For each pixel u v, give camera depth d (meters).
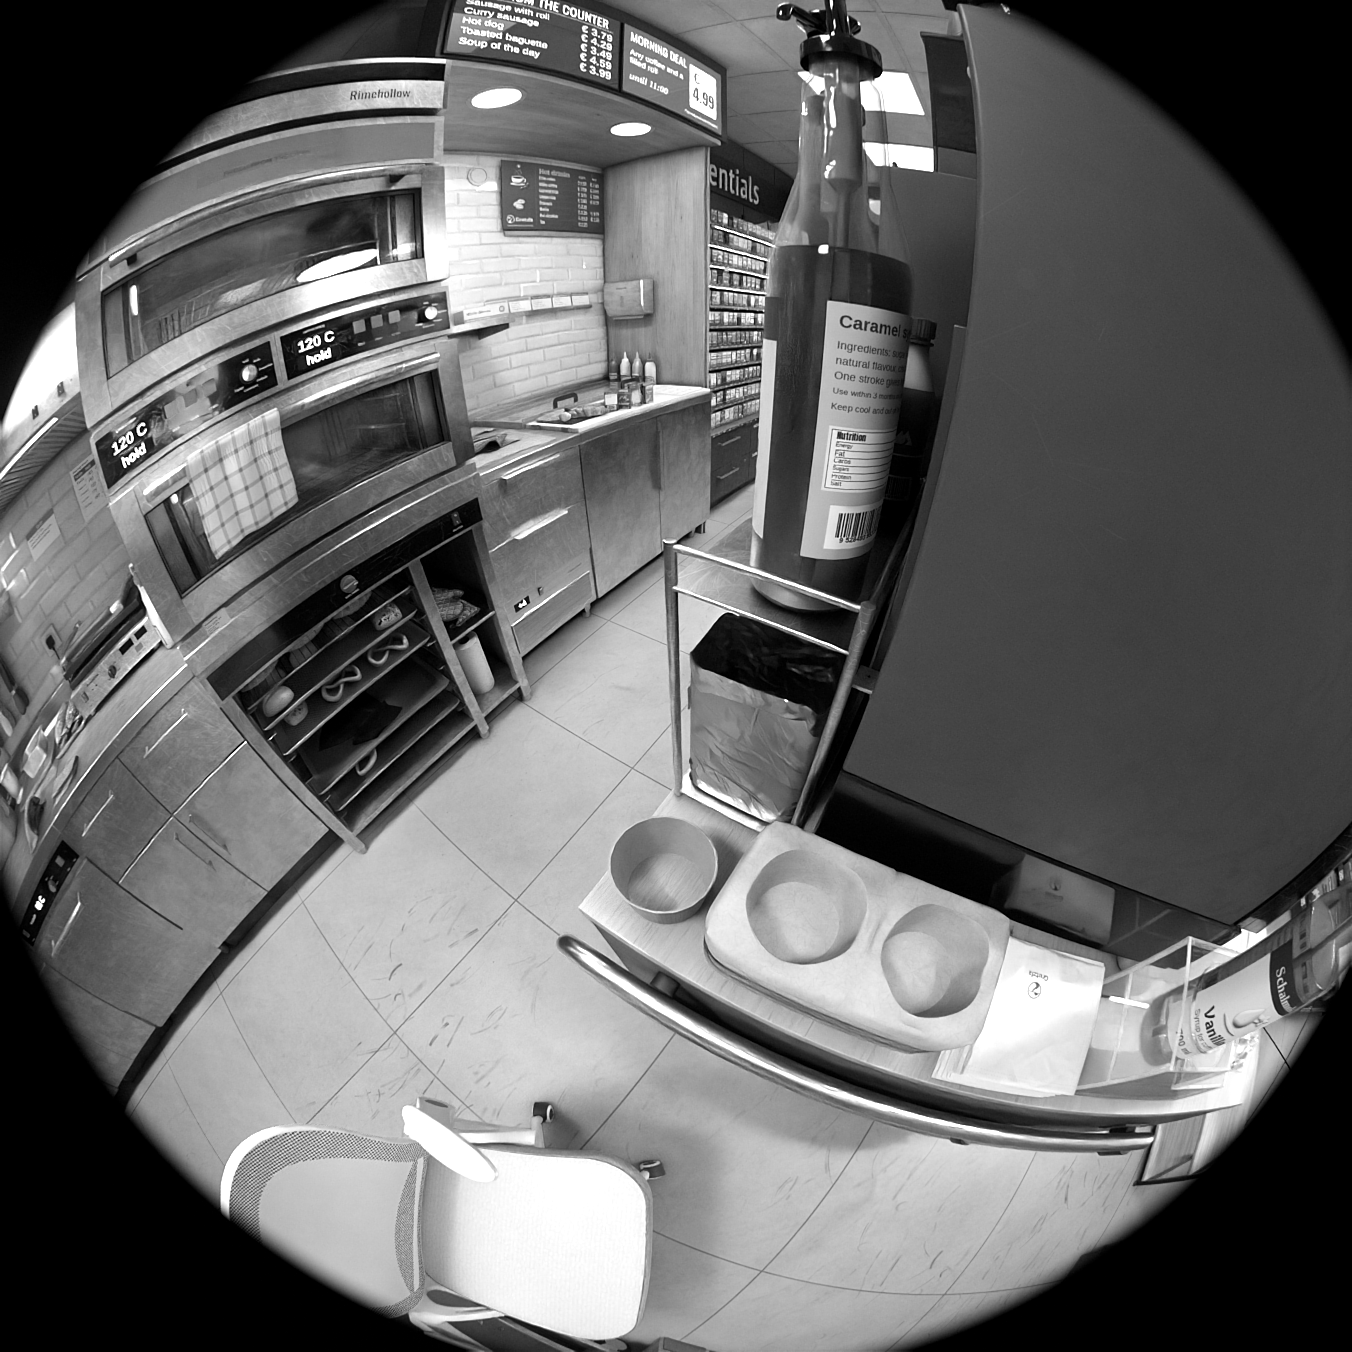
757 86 1.053
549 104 0.717
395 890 1.166
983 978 0.212
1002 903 0.268
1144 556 0.115
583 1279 0.207
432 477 1.069
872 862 0.284
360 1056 0.731
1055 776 0.191
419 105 0.342
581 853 1.328
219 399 0.465
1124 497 0.110
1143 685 0.138
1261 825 0.102
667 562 0.266
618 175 1.523
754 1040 0.475
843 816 0.311
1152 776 0.151
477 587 1.557
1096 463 0.112
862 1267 0.305
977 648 0.185
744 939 0.248
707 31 0.550
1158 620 0.122
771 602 0.266
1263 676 0.088
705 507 2.615
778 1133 0.700
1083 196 0.052
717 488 2.941
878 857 0.317
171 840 0.613
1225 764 0.116
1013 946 0.257
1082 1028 0.186
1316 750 0.065
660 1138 0.699
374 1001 0.878
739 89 1.104
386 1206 0.189
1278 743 0.087
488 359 1.741
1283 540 0.062
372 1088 0.664
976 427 0.134
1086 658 0.153
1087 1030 0.182
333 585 0.899
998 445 0.133
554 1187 0.373
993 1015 0.220
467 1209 0.294
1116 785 0.168
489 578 1.404
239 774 0.832
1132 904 0.191
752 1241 0.438
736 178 2.117
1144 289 0.061
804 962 0.269
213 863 0.749
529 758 1.591
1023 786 0.207
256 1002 0.727
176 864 0.621
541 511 1.582
